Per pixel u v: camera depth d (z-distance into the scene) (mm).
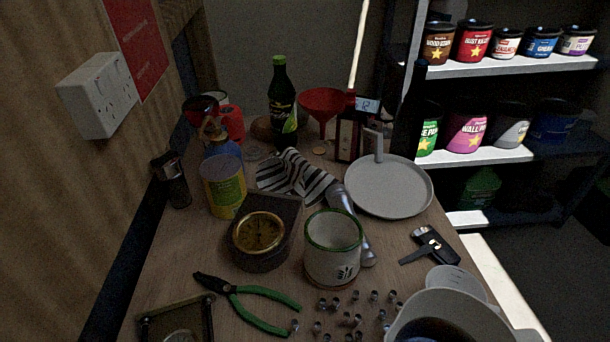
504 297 1349
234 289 467
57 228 342
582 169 1689
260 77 1304
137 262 684
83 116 377
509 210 1576
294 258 519
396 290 469
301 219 586
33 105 322
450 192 1671
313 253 437
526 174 1785
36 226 314
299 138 802
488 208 1624
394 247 530
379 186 631
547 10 1223
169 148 688
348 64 1298
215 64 1239
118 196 468
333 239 513
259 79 1309
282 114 671
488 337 317
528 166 1746
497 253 1523
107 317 555
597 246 1536
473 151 1313
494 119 1300
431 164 1277
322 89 774
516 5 1202
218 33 1183
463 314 334
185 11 887
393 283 478
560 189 1759
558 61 1044
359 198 611
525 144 1352
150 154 588
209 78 1244
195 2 1004
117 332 583
